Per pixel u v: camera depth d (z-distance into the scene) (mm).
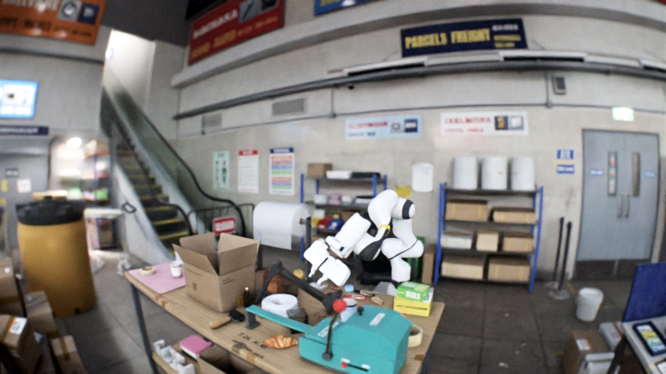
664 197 2118
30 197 3532
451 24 3770
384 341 731
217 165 6513
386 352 727
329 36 4752
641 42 2130
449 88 3918
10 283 846
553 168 3196
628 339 635
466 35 3671
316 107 5085
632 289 740
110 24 5178
